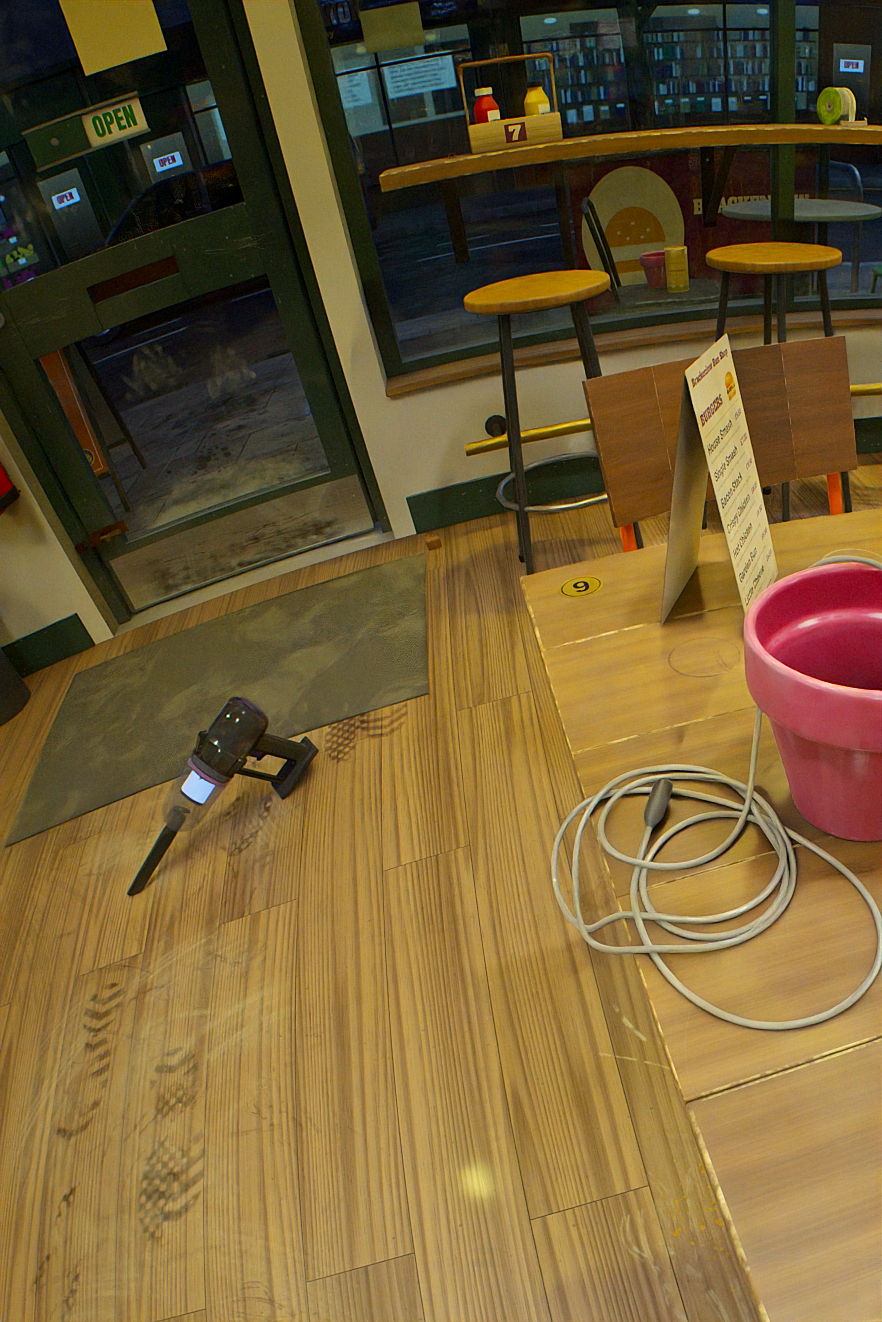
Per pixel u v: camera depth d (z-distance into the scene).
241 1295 1.066
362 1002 1.333
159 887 1.480
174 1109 1.219
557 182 2.515
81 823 1.596
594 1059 1.281
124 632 2.060
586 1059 1.281
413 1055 1.281
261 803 1.599
